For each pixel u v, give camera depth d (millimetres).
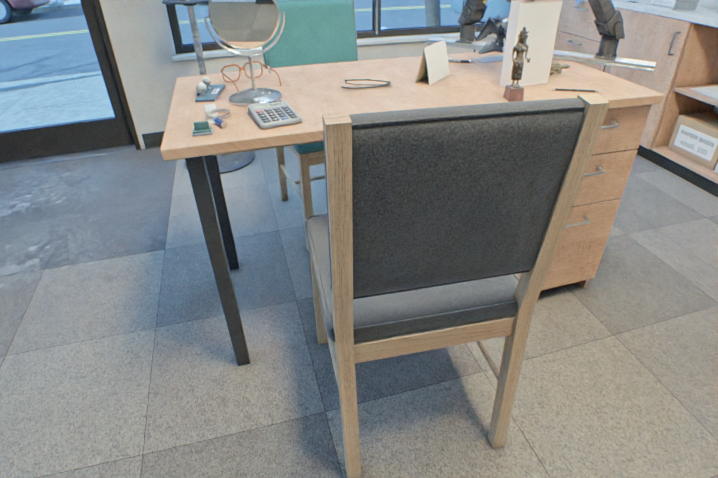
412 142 632
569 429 1220
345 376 937
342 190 657
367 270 779
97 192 2426
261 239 2020
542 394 1318
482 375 1382
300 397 1327
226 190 2412
